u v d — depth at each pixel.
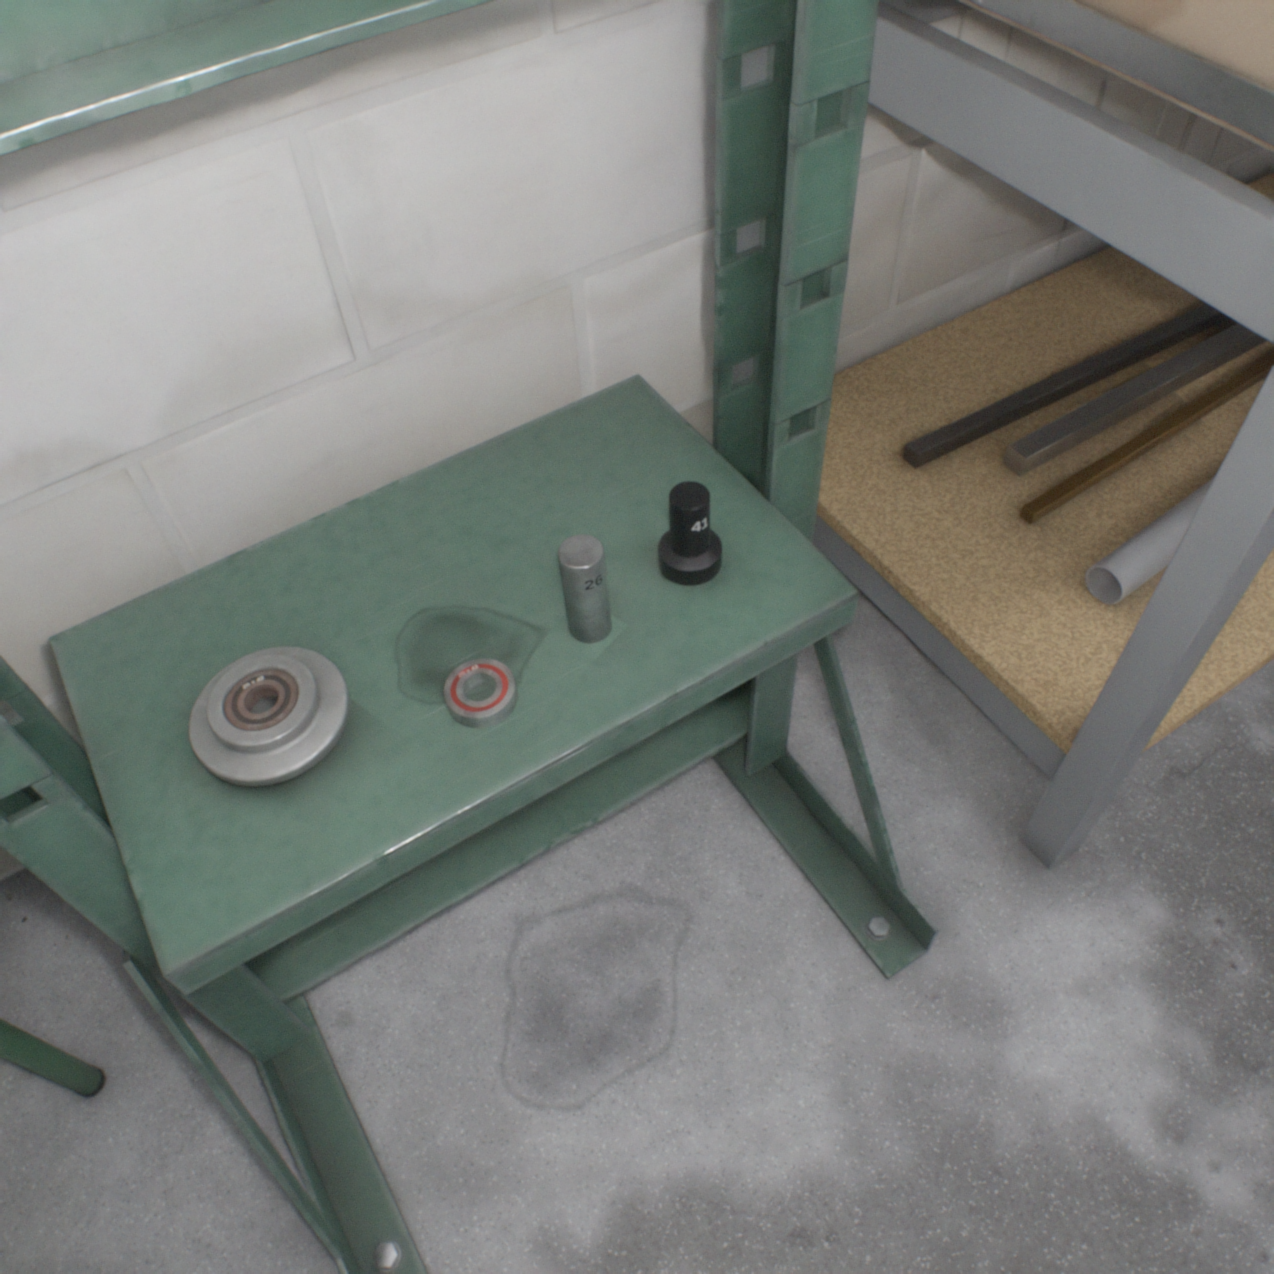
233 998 0.753
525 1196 0.825
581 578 0.581
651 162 0.867
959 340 1.181
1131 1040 0.875
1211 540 0.634
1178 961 0.914
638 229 0.908
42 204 0.638
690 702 0.622
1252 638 0.909
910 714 1.087
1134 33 0.572
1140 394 1.075
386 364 0.860
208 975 0.536
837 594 0.644
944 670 0.992
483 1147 0.849
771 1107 0.858
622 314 0.964
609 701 0.603
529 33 0.735
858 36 0.477
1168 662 0.714
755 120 0.555
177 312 0.732
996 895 0.961
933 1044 0.882
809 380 0.633
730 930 0.954
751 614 0.637
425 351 0.872
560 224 0.860
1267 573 0.953
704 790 1.044
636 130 0.838
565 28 0.745
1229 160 1.358
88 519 0.804
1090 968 0.915
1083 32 0.599
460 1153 0.846
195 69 0.301
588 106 0.800
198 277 0.724
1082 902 0.953
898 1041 0.885
